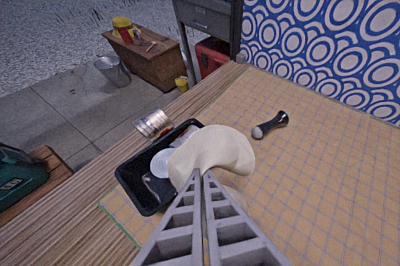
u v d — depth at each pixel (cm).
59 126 127.9
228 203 5.9
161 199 35.2
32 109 136.3
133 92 155.4
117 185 36.7
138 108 143.7
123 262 29.0
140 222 32.7
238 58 66.8
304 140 47.0
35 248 29.4
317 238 32.8
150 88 160.1
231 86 59.5
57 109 137.9
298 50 53.1
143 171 37.5
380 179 41.2
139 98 151.1
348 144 47.0
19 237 30.2
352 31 41.6
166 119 41.0
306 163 42.7
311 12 43.6
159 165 30.8
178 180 11.8
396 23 36.1
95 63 141.1
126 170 33.3
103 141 122.2
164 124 41.0
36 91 148.9
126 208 34.0
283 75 63.6
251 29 57.3
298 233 33.1
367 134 49.7
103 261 28.9
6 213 58.2
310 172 41.2
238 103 54.5
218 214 6.0
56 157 71.8
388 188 39.9
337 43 45.4
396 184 40.6
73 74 166.0
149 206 30.3
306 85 60.9
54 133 123.9
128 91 155.8
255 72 65.7
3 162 52.4
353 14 39.1
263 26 54.0
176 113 50.4
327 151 45.2
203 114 50.7
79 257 29.1
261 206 35.8
